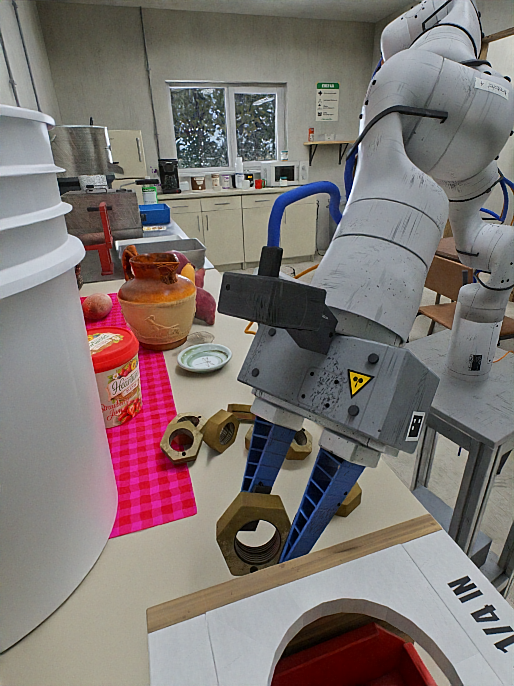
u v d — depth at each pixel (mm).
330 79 4590
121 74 3955
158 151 4310
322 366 237
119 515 406
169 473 457
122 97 4035
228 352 690
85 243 1245
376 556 212
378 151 255
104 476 366
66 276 292
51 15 3616
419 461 1278
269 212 4409
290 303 190
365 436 223
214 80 4229
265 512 240
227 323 866
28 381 254
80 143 1958
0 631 284
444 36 327
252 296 191
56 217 278
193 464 471
